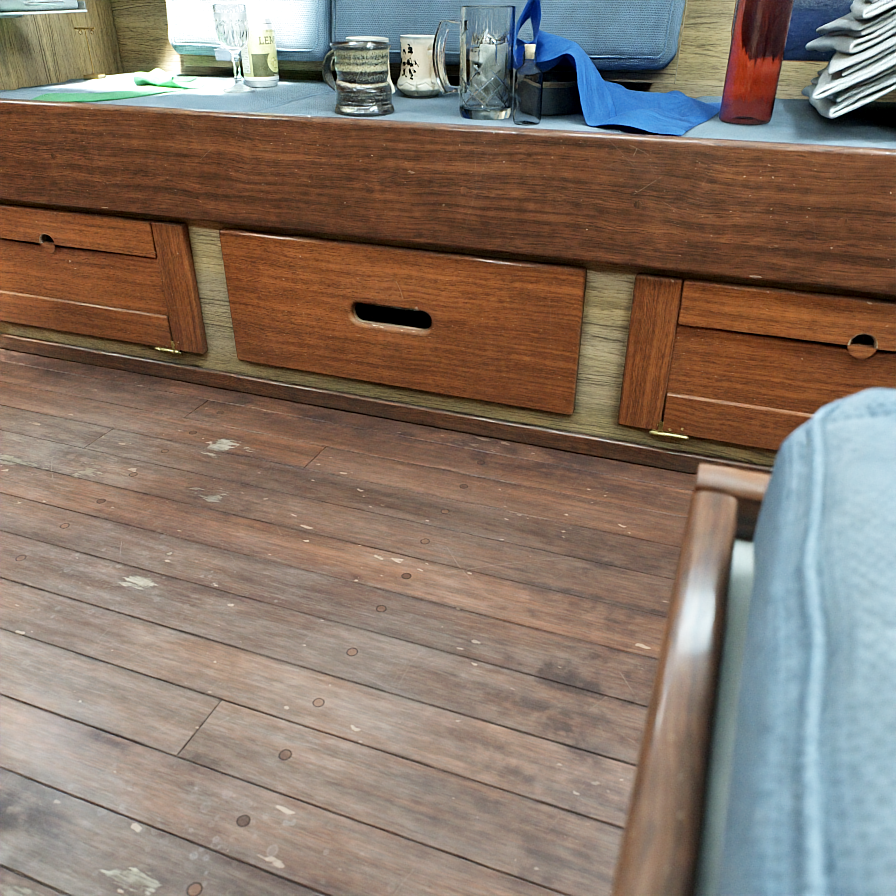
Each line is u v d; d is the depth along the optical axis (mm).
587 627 886
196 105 1304
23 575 964
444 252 1137
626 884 215
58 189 1303
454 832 672
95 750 744
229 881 636
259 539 1027
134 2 1800
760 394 1070
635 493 1119
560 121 1147
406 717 778
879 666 174
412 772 723
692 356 1078
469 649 857
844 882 141
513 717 778
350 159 1099
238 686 812
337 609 912
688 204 971
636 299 1062
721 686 306
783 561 237
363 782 714
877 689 169
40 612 908
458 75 1506
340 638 871
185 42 1609
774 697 194
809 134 1027
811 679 185
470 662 841
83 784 713
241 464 1187
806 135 1021
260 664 838
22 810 690
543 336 1135
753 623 257
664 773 244
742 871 167
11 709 786
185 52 1631
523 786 711
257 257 1243
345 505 1094
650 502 1100
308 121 1094
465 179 1055
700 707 266
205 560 989
